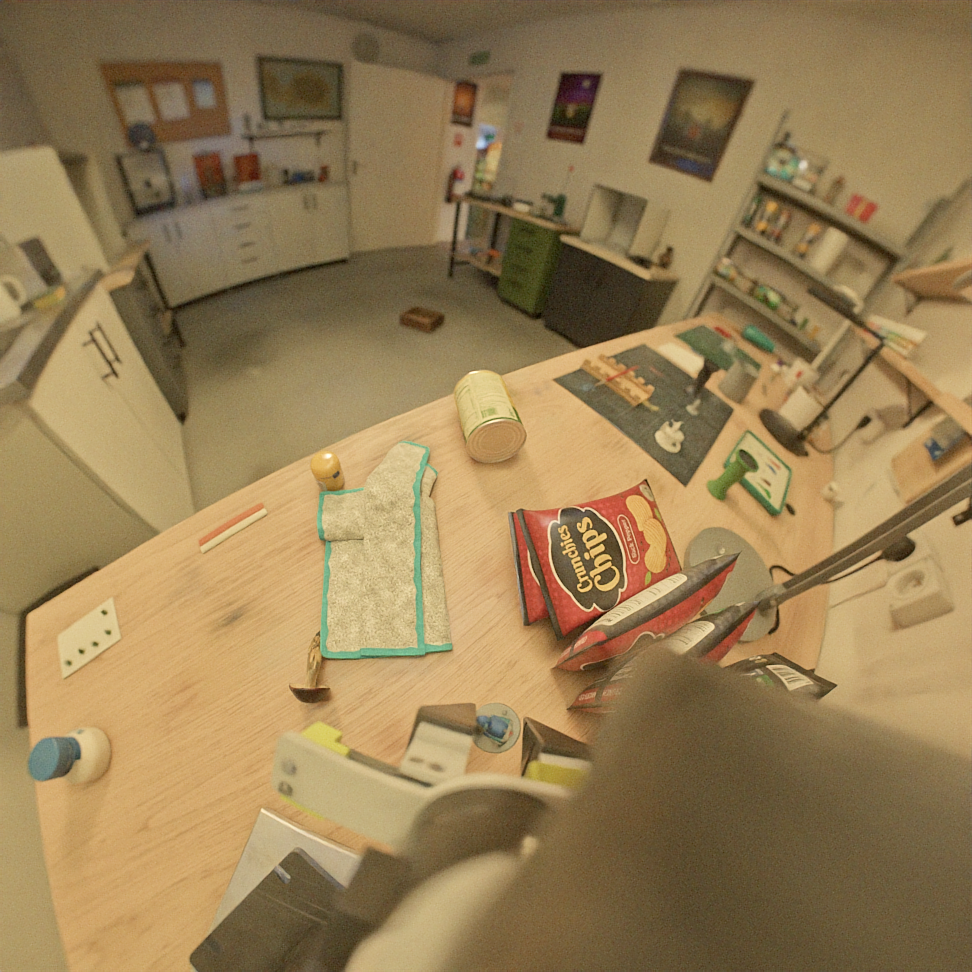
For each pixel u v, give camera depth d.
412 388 1.674
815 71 0.572
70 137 0.782
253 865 0.123
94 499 0.440
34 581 0.379
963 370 0.275
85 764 0.114
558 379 0.567
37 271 0.363
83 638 0.183
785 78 0.673
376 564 0.302
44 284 0.390
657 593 0.219
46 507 0.354
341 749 0.096
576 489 0.417
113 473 0.491
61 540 0.407
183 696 0.193
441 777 0.086
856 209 0.720
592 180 1.851
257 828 0.142
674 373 0.693
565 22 1.102
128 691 0.176
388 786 0.078
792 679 0.125
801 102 0.698
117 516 0.506
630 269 1.598
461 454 0.422
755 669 0.161
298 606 0.273
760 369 0.925
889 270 0.824
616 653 0.194
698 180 1.351
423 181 2.854
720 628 0.207
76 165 0.553
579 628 0.306
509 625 0.299
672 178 1.457
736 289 1.397
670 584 0.224
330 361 1.734
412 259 3.135
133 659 0.195
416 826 0.066
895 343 0.418
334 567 0.300
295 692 0.203
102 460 0.458
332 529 0.311
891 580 0.238
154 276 1.244
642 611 0.207
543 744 0.111
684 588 0.217
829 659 0.287
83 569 0.481
